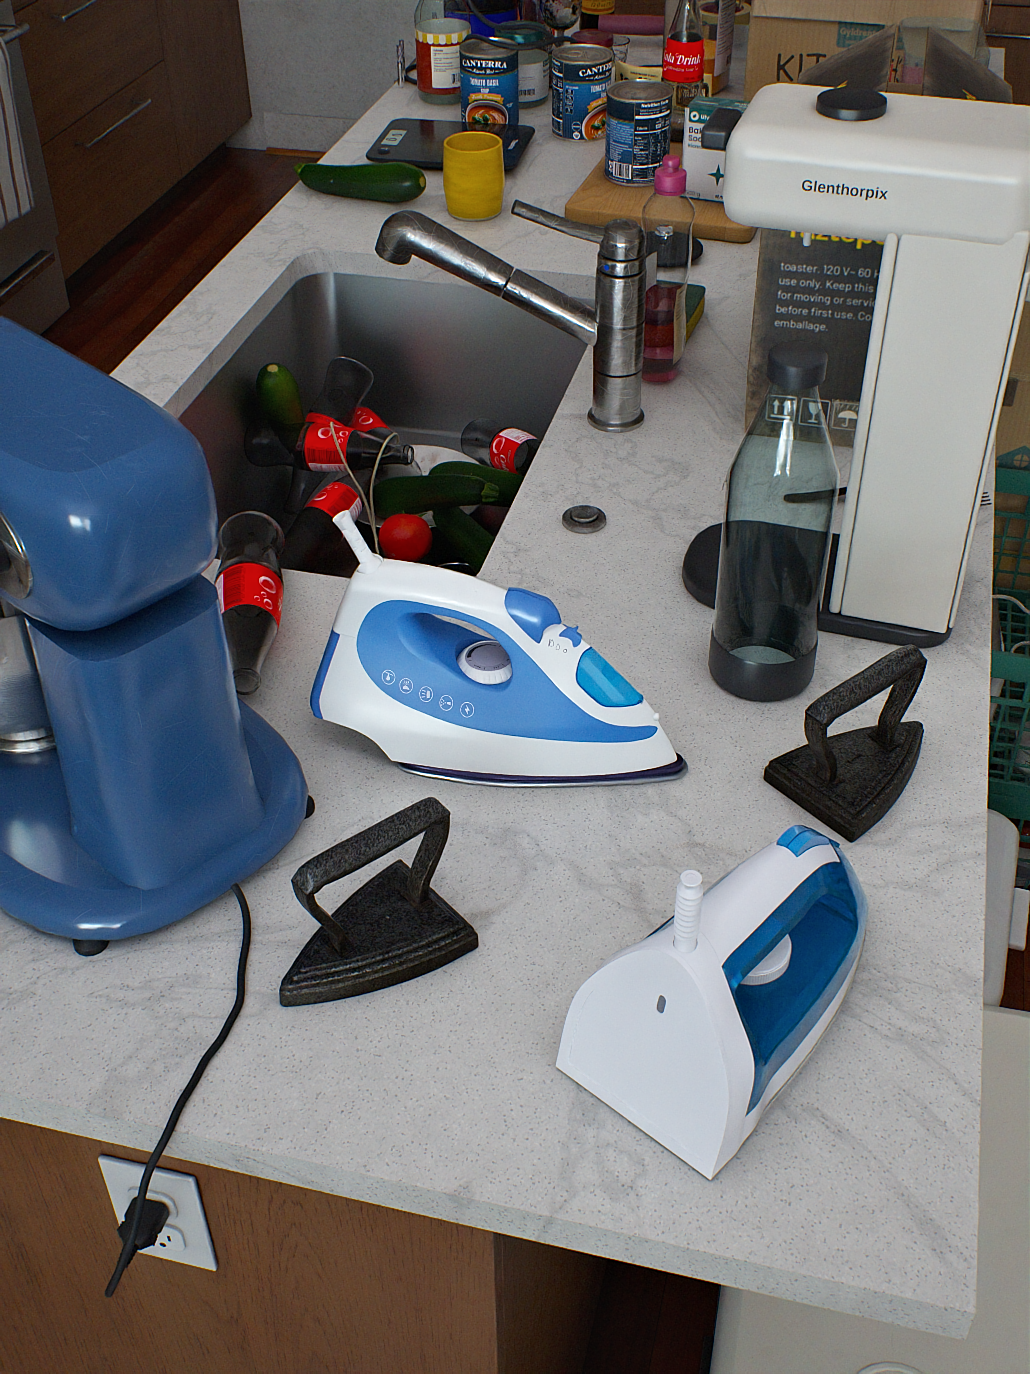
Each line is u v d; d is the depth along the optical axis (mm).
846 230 1077
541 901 1054
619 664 1259
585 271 1865
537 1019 975
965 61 1576
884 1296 830
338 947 983
